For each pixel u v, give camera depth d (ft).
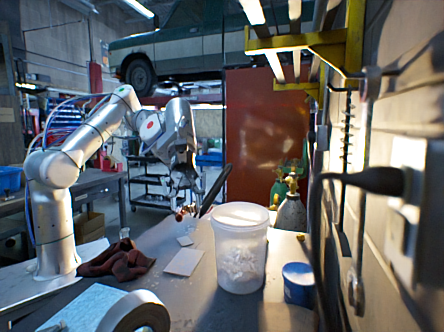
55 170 2.608
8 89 6.152
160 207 11.727
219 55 13.420
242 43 12.867
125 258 2.416
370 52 1.671
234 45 13.030
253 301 2.050
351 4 1.838
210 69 13.917
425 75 0.783
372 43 1.648
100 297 2.081
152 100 14.787
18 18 15.763
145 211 12.664
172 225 3.613
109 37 23.048
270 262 2.632
